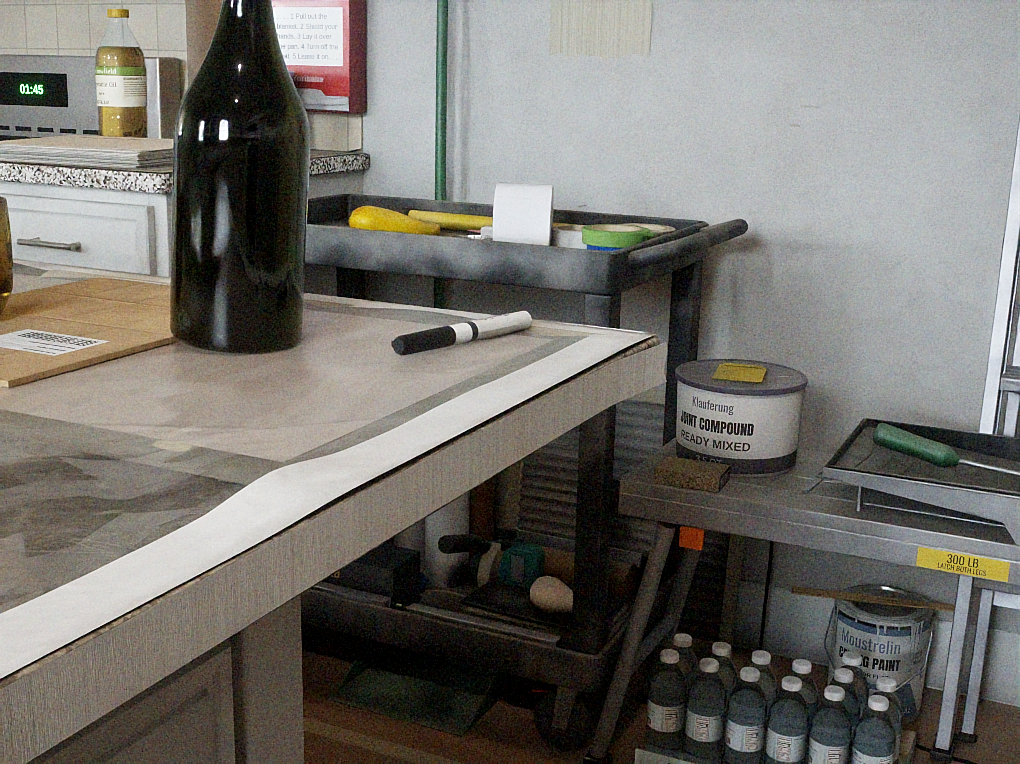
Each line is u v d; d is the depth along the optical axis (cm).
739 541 242.4
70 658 42.3
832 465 178.3
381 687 230.6
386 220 222.3
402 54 257.6
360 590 225.1
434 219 242.9
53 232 223.8
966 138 214.4
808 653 245.0
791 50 224.0
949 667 202.3
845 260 227.7
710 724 197.6
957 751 213.5
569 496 258.3
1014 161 194.6
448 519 235.7
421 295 267.6
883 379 229.2
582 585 199.5
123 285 105.2
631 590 234.6
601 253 185.4
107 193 219.2
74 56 284.3
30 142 229.8
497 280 193.7
